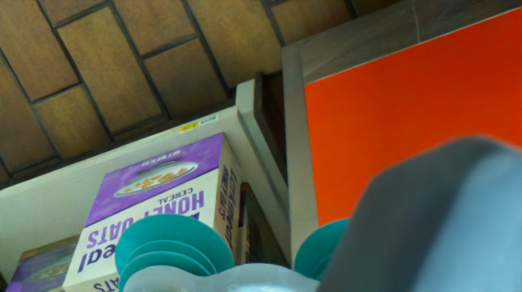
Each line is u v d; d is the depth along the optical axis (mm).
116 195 1009
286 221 1049
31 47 1210
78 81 1213
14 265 1219
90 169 1102
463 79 695
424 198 52
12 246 1204
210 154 972
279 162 1012
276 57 1106
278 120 1082
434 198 51
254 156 1020
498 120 612
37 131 1274
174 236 200
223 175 930
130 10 1138
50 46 1200
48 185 1134
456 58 736
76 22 1170
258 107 1006
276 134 1026
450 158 52
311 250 192
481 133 608
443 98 684
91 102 1222
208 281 186
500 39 726
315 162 697
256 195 1044
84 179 1112
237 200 945
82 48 1186
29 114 1264
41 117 1260
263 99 1034
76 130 1252
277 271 179
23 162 1309
